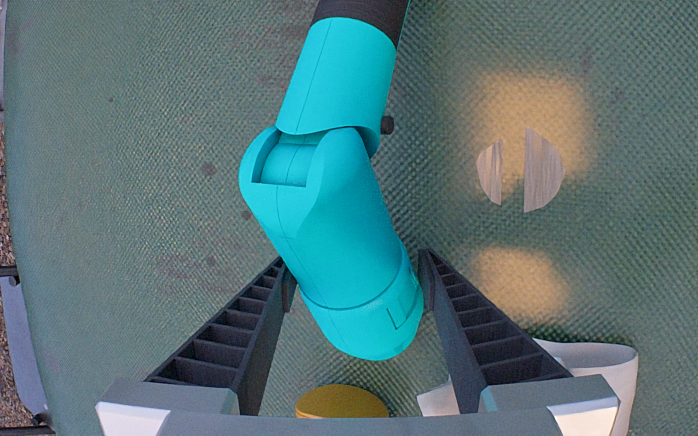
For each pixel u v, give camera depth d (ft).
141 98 0.929
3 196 5.251
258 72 0.815
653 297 0.615
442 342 0.489
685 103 0.558
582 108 0.625
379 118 0.523
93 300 1.079
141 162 0.951
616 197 0.623
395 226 0.762
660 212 0.597
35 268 1.141
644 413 0.635
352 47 0.509
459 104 0.695
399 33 0.560
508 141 0.676
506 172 0.684
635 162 0.604
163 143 0.920
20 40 1.026
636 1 0.562
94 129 0.992
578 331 0.668
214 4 0.831
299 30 0.773
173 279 0.961
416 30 0.699
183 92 0.884
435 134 0.716
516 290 0.700
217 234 0.898
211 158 0.879
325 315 0.594
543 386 0.300
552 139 0.650
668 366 0.613
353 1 0.524
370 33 0.519
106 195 1.006
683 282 0.592
